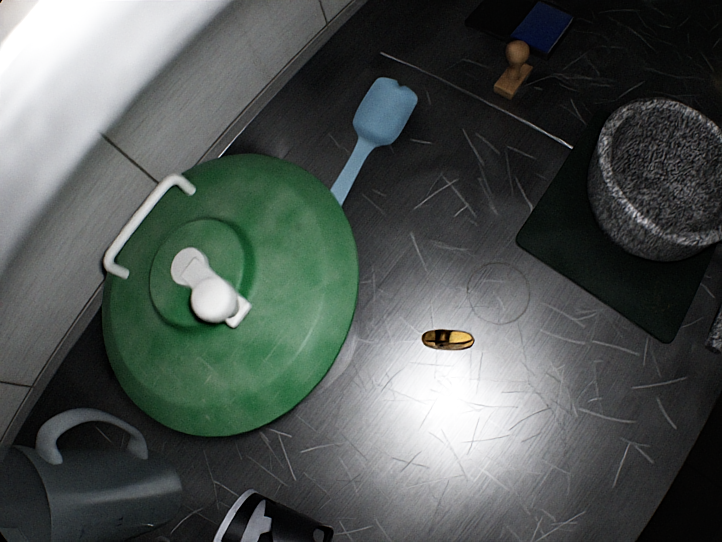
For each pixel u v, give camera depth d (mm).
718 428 1098
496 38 598
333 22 533
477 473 428
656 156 447
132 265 378
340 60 568
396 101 578
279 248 352
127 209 448
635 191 459
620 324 446
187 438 496
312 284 341
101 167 391
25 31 56
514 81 550
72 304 448
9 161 67
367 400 473
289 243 353
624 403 419
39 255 379
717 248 447
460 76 589
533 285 479
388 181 555
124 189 430
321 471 457
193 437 495
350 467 453
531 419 435
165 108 416
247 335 333
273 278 344
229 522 371
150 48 80
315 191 378
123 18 71
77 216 397
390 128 577
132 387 351
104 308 384
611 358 437
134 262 379
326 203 373
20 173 70
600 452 409
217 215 371
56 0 58
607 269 462
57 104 70
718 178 384
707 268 443
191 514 464
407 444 451
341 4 531
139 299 363
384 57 624
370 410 469
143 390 343
